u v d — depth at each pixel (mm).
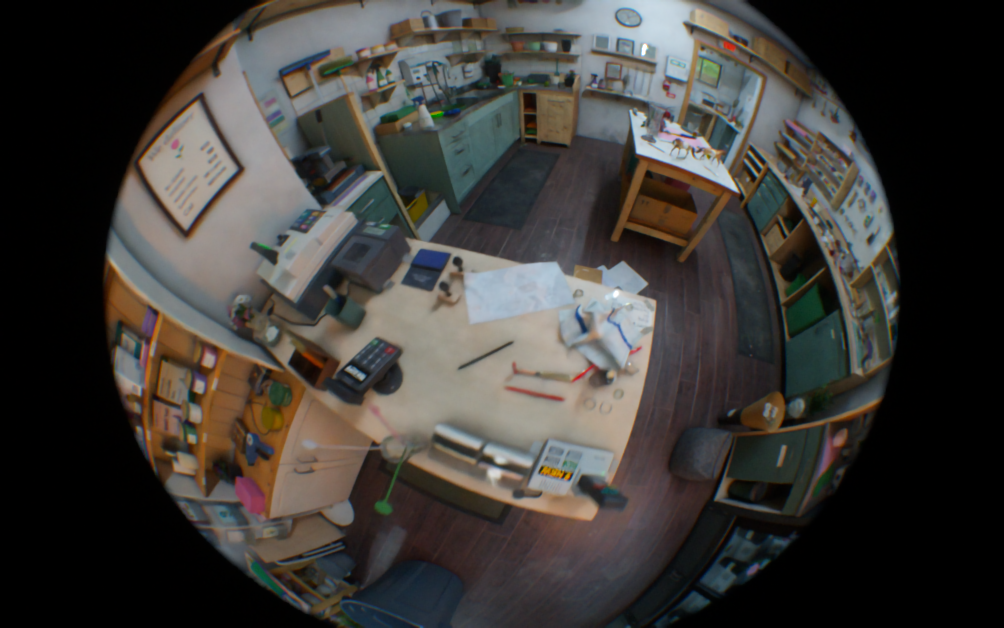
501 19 1526
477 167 2133
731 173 2225
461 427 470
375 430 468
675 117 2048
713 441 784
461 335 586
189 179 220
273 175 572
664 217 1518
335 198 1047
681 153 1131
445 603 321
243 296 557
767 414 679
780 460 377
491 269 681
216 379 361
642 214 1596
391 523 877
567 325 551
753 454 615
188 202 253
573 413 467
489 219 2088
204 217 347
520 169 2507
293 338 456
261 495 339
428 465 423
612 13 1027
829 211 682
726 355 1257
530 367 532
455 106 1843
